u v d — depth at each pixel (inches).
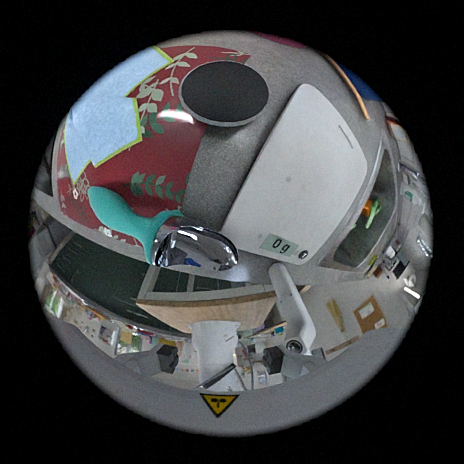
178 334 27.35
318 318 52.10
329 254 8.38
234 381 6.43
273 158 3.55
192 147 3.61
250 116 2.46
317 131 2.82
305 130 2.86
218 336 10.62
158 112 2.48
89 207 3.82
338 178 3.98
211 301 9.64
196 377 98.78
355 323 28.08
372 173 4.13
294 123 2.74
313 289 65.22
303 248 6.39
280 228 5.33
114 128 2.08
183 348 139.01
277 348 2.21
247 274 8.28
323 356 32.31
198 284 47.68
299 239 5.91
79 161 2.08
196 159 3.93
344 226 6.83
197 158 3.92
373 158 3.42
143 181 3.99
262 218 4.93
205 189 4.67
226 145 3.75
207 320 11.92
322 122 2.53
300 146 3.26
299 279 10.08
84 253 27.18
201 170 4.21
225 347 9.83
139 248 6.00
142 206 4.61
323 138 2.96
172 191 4.48
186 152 3.69
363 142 2.96
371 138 2.49
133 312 25.25
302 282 10.64
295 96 2.01
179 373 95.33
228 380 6.32
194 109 2.13
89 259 27.63
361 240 13.65
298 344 3.47
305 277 10.09
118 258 37.68
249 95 1.99
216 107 2.19
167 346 2.08
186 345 30.22
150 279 11.72
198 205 5.04
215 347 9.50
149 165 3.68
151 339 32.14
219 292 10.43
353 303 35.30
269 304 10.57
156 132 2.98
